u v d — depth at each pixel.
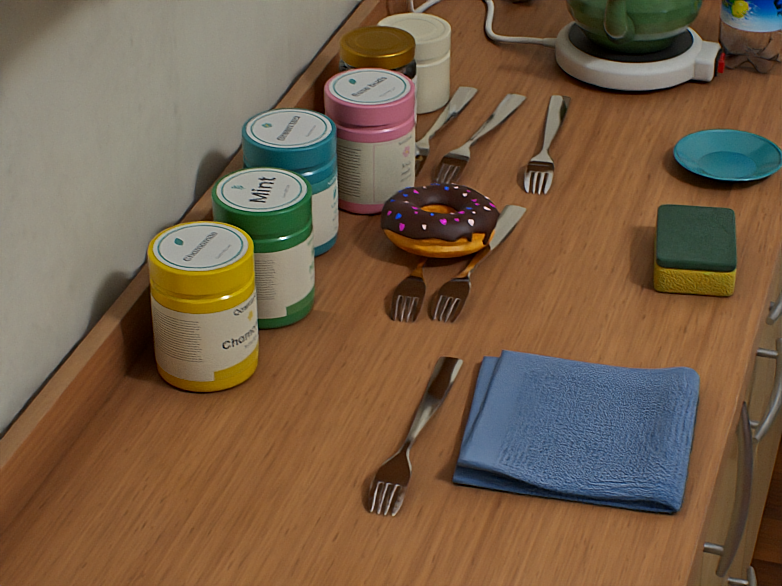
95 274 1.433
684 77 1.858
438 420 1.392
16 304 1.313
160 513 1.300
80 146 1.371
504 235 1.616
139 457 1.354
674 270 1.530
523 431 1.364
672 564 1.254
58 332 1.386
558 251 1.600
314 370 1.448
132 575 1.245
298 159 1.532
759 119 1.810
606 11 1.782
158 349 1.421
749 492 1.574
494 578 1.242
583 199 1.676
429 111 1.817
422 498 1.314
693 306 1.526
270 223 1.443
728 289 1.533
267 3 1.700
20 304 1.319
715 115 1.817
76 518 1.295
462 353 1.468
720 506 1.786
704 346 1.476
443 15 2.019
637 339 1.485
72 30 1.328
